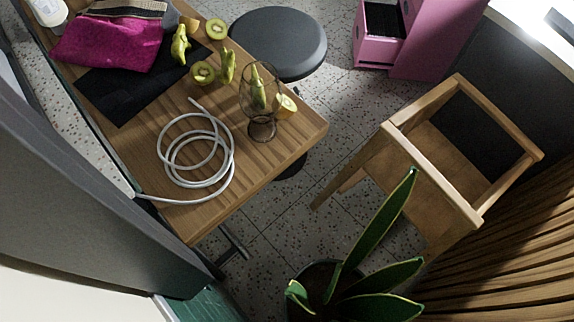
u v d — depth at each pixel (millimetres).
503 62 895
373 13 1773
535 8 836
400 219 1513
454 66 1058
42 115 1032
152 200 463
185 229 444
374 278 809
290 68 923
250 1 2219
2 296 111
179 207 459
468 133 1175
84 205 140
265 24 998
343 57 1981
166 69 576
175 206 459
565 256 541
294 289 622
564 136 862
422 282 1263
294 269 1404
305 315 1017
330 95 1843
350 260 887
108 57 573
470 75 1018
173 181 473
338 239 1467
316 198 1417
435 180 767
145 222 233
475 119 1110
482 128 1108
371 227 721
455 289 904
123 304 231
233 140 506
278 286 1371
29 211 117
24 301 123
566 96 789
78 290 180
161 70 575
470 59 981
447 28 1532
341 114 1783
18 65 1160
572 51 759
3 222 109
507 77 914
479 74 988
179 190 471
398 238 1472
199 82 530
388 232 1484
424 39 1619
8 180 100
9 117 96
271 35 973
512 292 618
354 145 1693
